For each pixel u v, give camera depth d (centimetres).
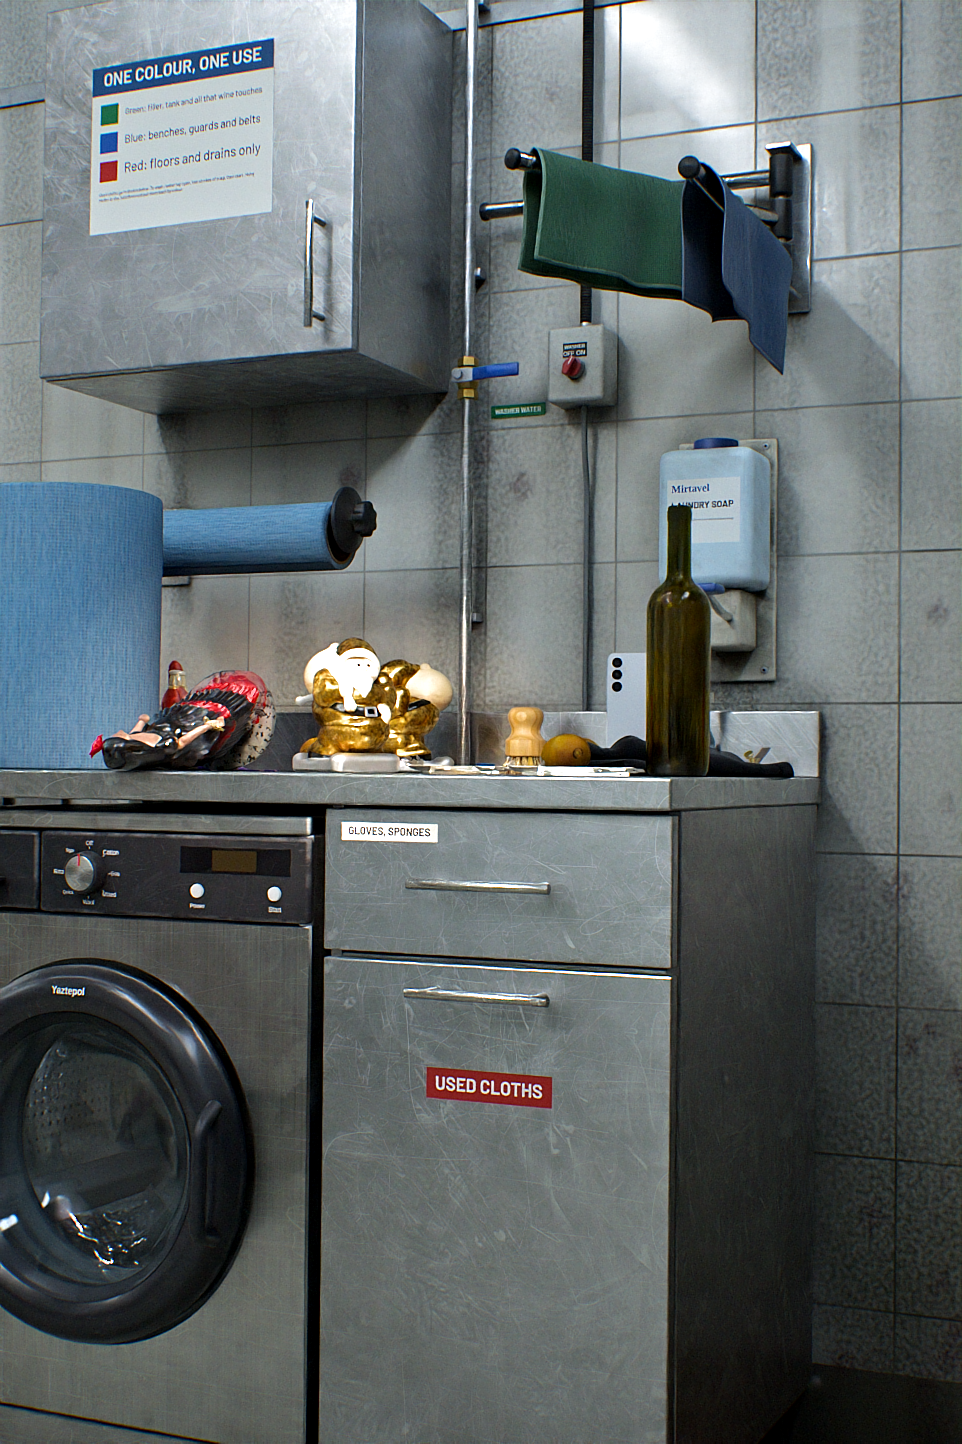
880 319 251.5
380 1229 210.7
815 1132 252.0
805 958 245.7
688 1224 201.8
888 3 252.1
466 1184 206.6
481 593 274.6
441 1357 207.2
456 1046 207.5
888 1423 246.9
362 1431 211.0
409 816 210.7
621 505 266.0
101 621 237.9
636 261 236.4
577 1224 201.1
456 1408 206.3
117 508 239.6
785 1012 236.9
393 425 281.3
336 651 219.7
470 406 272.0
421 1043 209.3
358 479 283.5
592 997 201.1
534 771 211.7
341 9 252.6
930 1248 245.3
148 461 299.2
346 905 213.7
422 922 209.6
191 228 261.5
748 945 222.1
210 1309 219.7
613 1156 199.6
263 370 263.8
